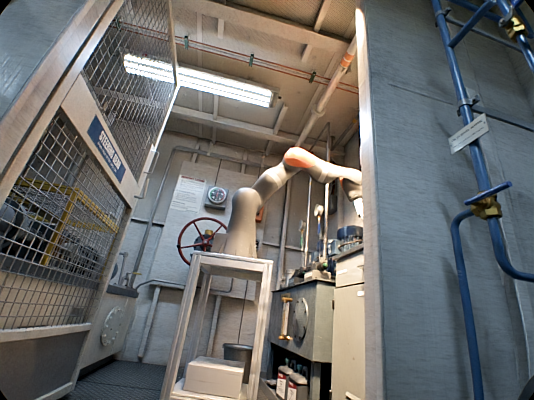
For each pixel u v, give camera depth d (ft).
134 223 8.341
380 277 1.955
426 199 2.335
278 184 5.179
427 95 2.903
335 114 7.937
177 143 9.645
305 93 7.359
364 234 2.331
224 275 5.032
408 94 2.849
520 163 2.836
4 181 2.006
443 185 2.446
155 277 7.655
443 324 1.916
